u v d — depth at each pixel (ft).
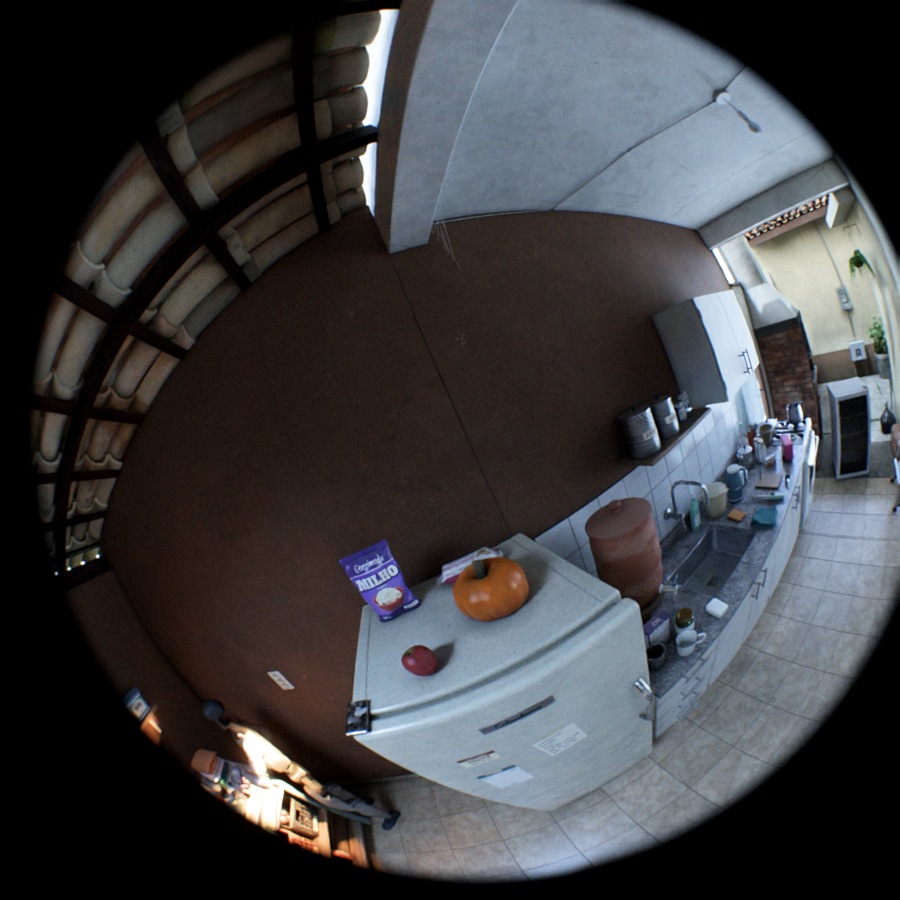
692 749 1.263
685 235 5.142
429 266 3.179
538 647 1.360
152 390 1.914
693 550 3.678
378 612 2.145
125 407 1.427
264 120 0.744
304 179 1.777
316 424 2.766
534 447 3.412
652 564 2.588
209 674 1.709
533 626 1.562
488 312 3.349
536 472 3.404
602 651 1.239
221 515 2.320
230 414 2.443
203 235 1.131
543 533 3.373
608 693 1.263
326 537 2.718
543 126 1.753
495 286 3.396
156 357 1.835
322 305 2.812
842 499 2.788
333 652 2.563
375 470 2.921
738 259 5.599
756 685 1.552
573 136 1.948
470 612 1.716
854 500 2.272
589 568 3.542
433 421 3.114
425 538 3.019
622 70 0.694
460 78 0.799
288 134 1.040
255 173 1.295
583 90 1.125
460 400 3.204
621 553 2.605
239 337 2.485
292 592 2.519
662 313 3.909
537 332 3.512
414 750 0.886
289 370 2.691
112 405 1.172
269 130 0.865
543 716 1.122
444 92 0.922
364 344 2.944
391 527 2.928
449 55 0.545
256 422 2.552
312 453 2.738
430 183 2.048
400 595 2.198
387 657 1.628
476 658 1.428
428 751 0.907
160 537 1.876
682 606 2.673
